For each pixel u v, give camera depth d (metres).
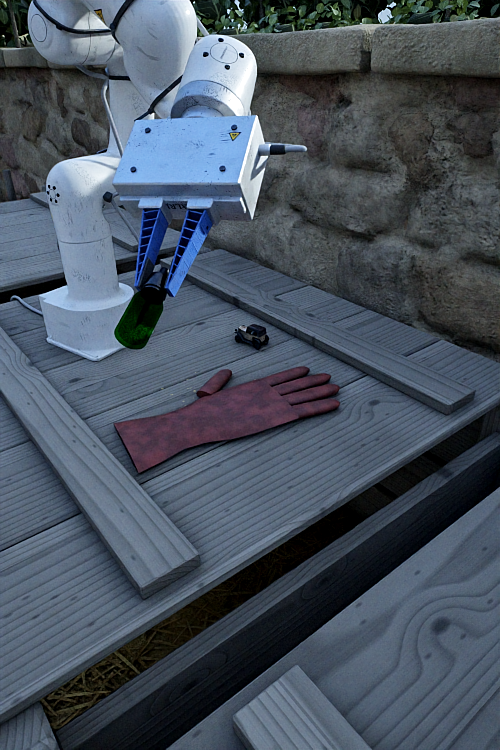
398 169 0.986
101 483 0.577
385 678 0.410
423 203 0.958
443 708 0.391
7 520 0.558
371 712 0.390
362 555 0.634
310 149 1.123
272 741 0.358
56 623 0.455
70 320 0.842
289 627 0.591
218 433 0.661
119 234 1.382
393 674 0.413
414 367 0.776
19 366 0.799
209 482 0.602
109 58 0.719
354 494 0.592
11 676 0.417
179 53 0.598
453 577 0.488
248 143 0.509
